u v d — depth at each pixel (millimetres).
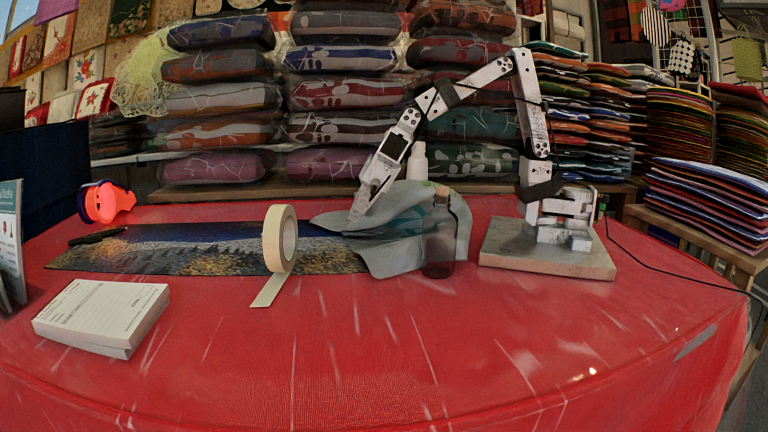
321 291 364
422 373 242
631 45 2957
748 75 1047
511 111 965
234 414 189
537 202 439
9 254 227
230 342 266
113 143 1758
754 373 693
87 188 520
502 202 750
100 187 548
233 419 184
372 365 251
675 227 489
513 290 365
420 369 247
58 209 588
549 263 392
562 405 212
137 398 179
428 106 420
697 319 254
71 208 650
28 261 339
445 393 220
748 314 1144
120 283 298
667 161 542
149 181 2655
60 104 1789
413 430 188
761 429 382
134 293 284
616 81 834
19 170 416
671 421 277
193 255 433
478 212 669
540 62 820
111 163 1711
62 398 149
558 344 264
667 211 548
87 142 714
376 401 214
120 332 219
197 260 418
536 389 215
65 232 487
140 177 2629
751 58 968
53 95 1959
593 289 354
